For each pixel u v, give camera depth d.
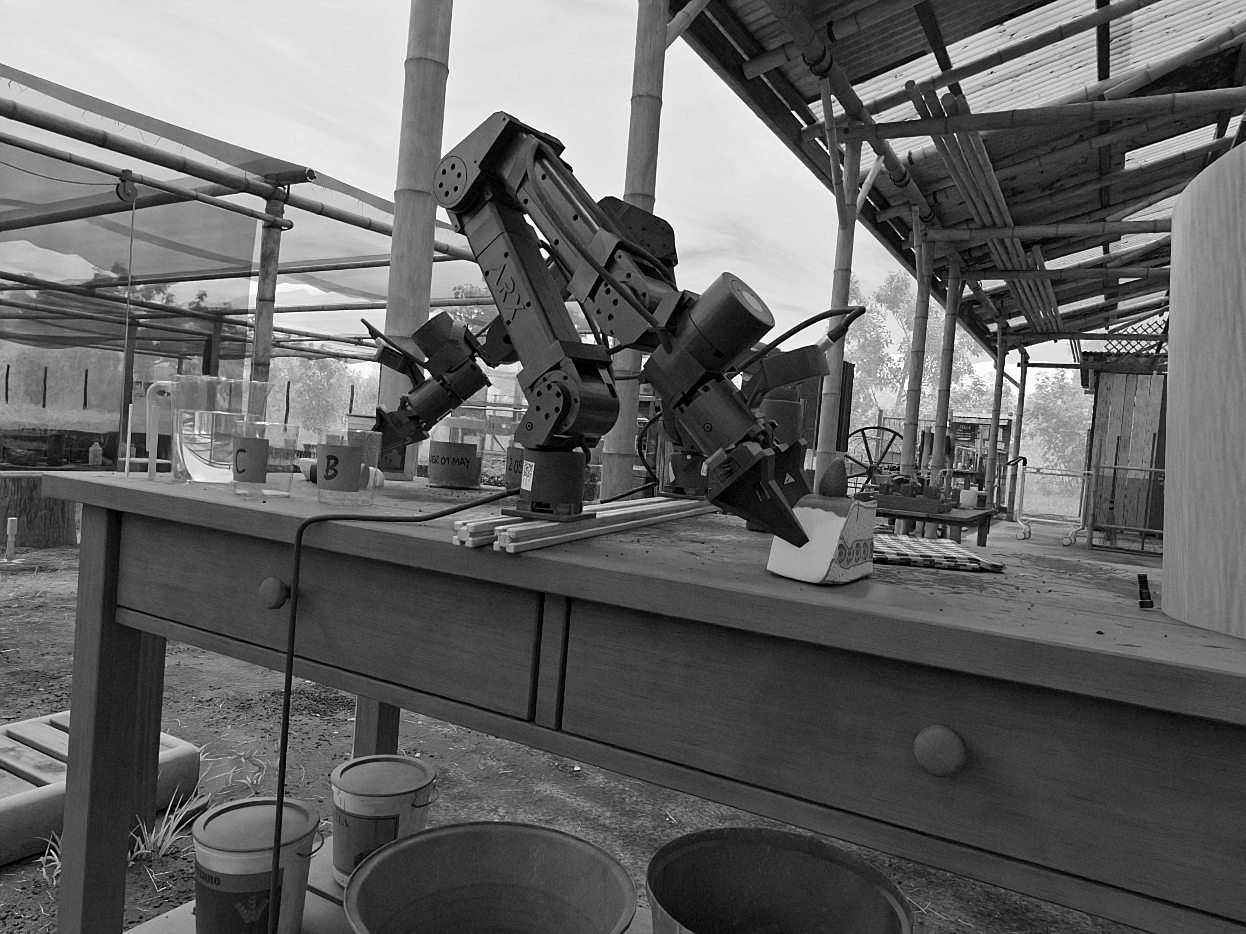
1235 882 0.522
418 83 1.763
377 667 0.865
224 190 5.028
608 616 0.736
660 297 0.759
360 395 41.827
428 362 1.192
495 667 0.794
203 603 0.998
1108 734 0.555
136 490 0.991
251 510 0.894
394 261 1.786
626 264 0.761
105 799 1.096
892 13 3.911
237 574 0.969
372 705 1.514
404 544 0.792
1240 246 0.599
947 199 6.846
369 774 1.346
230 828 1.139
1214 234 0.620
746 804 0.675
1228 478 0.607
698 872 1.012
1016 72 4.991
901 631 0.577
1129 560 9.362
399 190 1.775
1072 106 4.069
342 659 0.889
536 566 0.720
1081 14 4.491
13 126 4.026
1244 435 0.596
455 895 1.212
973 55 4.694
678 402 0.739
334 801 1.307
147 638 1.713
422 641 0.837
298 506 0.937
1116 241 8.938
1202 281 0.631
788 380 0.694
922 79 4.877
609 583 0.686
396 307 1.782
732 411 0.719
